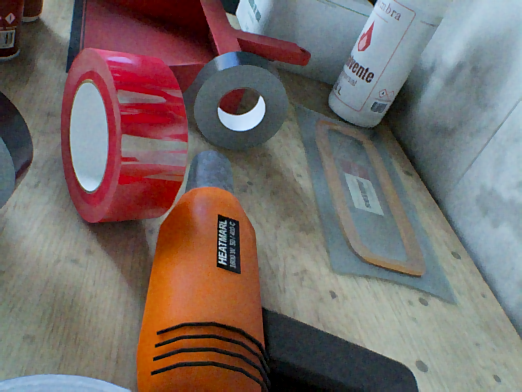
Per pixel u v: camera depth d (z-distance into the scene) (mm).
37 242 365
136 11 751
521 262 551
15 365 292
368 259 493
